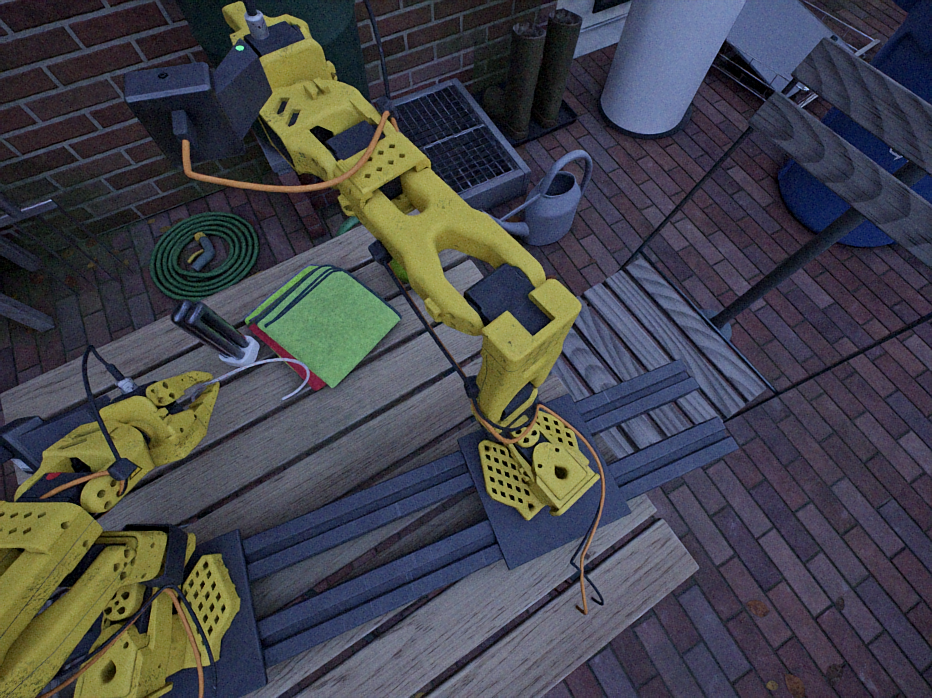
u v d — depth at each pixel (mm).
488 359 220
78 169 1232
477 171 1420
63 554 237
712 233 1458
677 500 1115
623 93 1519
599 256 1411
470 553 398
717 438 442
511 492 390
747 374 733
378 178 229
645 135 1608
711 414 705
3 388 1215
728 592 1033
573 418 436
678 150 1601
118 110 1161
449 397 491
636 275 809
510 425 355
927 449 1173
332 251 570
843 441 1183
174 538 332
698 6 1206
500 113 1595
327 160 240
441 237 235
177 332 521
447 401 490
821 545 1075
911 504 1117
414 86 1542
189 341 516
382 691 383
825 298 1357
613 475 420
